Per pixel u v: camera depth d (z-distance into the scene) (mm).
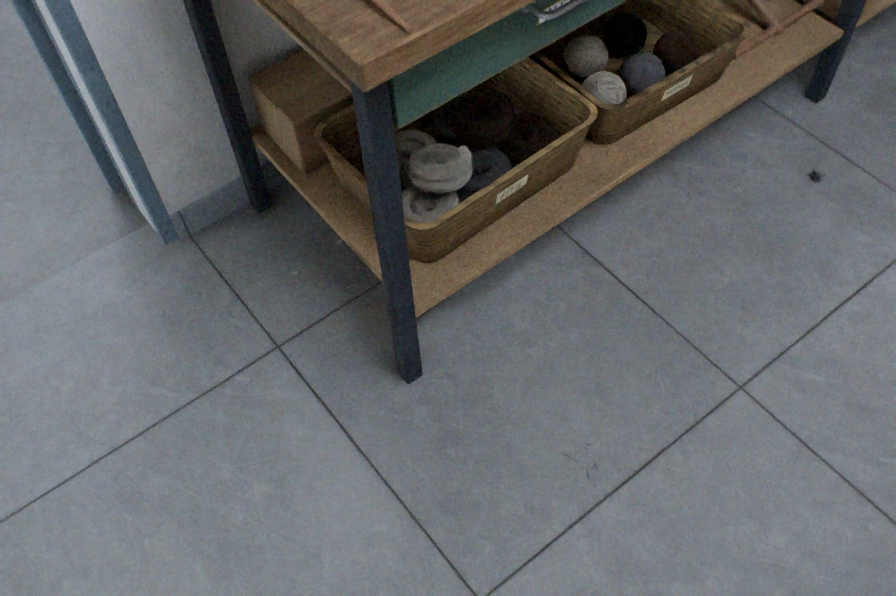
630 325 1627
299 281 1710
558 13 1057
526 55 1140
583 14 1160
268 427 1529
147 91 1507
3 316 1685
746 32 1608
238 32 1547
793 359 1574
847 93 1965
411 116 1072
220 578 1379
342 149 1542
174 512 1445
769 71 1721
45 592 1375
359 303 1676
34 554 1411
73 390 1585
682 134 1629
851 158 1851
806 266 1692
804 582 1347
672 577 1357
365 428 1522
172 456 1503
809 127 1907
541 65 1607
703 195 1805
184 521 1435
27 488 1478
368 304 1674
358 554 1394
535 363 1586
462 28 927
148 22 1422
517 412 1531
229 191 1776
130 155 1571
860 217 1758
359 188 1469
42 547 1417
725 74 1720
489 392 1555
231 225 1799
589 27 1775
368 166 1122
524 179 1466
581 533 1402
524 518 1420
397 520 1424
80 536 1426
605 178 1572
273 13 1214
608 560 1376
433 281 1452
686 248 1727
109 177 1811
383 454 1493
